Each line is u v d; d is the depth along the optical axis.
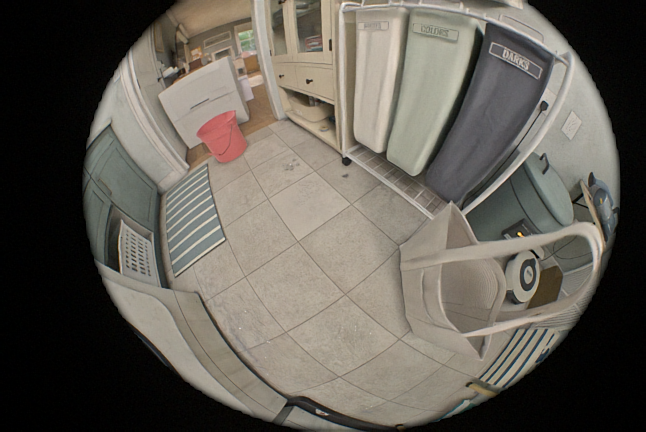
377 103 0.488
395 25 0.235
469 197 0.763
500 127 0.241
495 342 0.246
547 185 0.222
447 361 0.260
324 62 0.501
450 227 0.417
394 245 0.630
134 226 0.304
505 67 0.143
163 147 0.596
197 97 0.810
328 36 0.383
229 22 1.744
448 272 0.470
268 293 0.484
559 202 0.185
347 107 0.687
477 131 0.296
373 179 0.847
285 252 0.601
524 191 0.292
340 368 0.292
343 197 0.777
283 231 0.659
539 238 0.103
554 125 0.232
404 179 0.851
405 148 0.523
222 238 0.606
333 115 1.114
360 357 0.331
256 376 0.179
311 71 0.595
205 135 0.681
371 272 0.561
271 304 0.457
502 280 0.235
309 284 0.525
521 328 0.229
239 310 0.412
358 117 0.607
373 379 0.247
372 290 0.516
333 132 0.966
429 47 0.235
